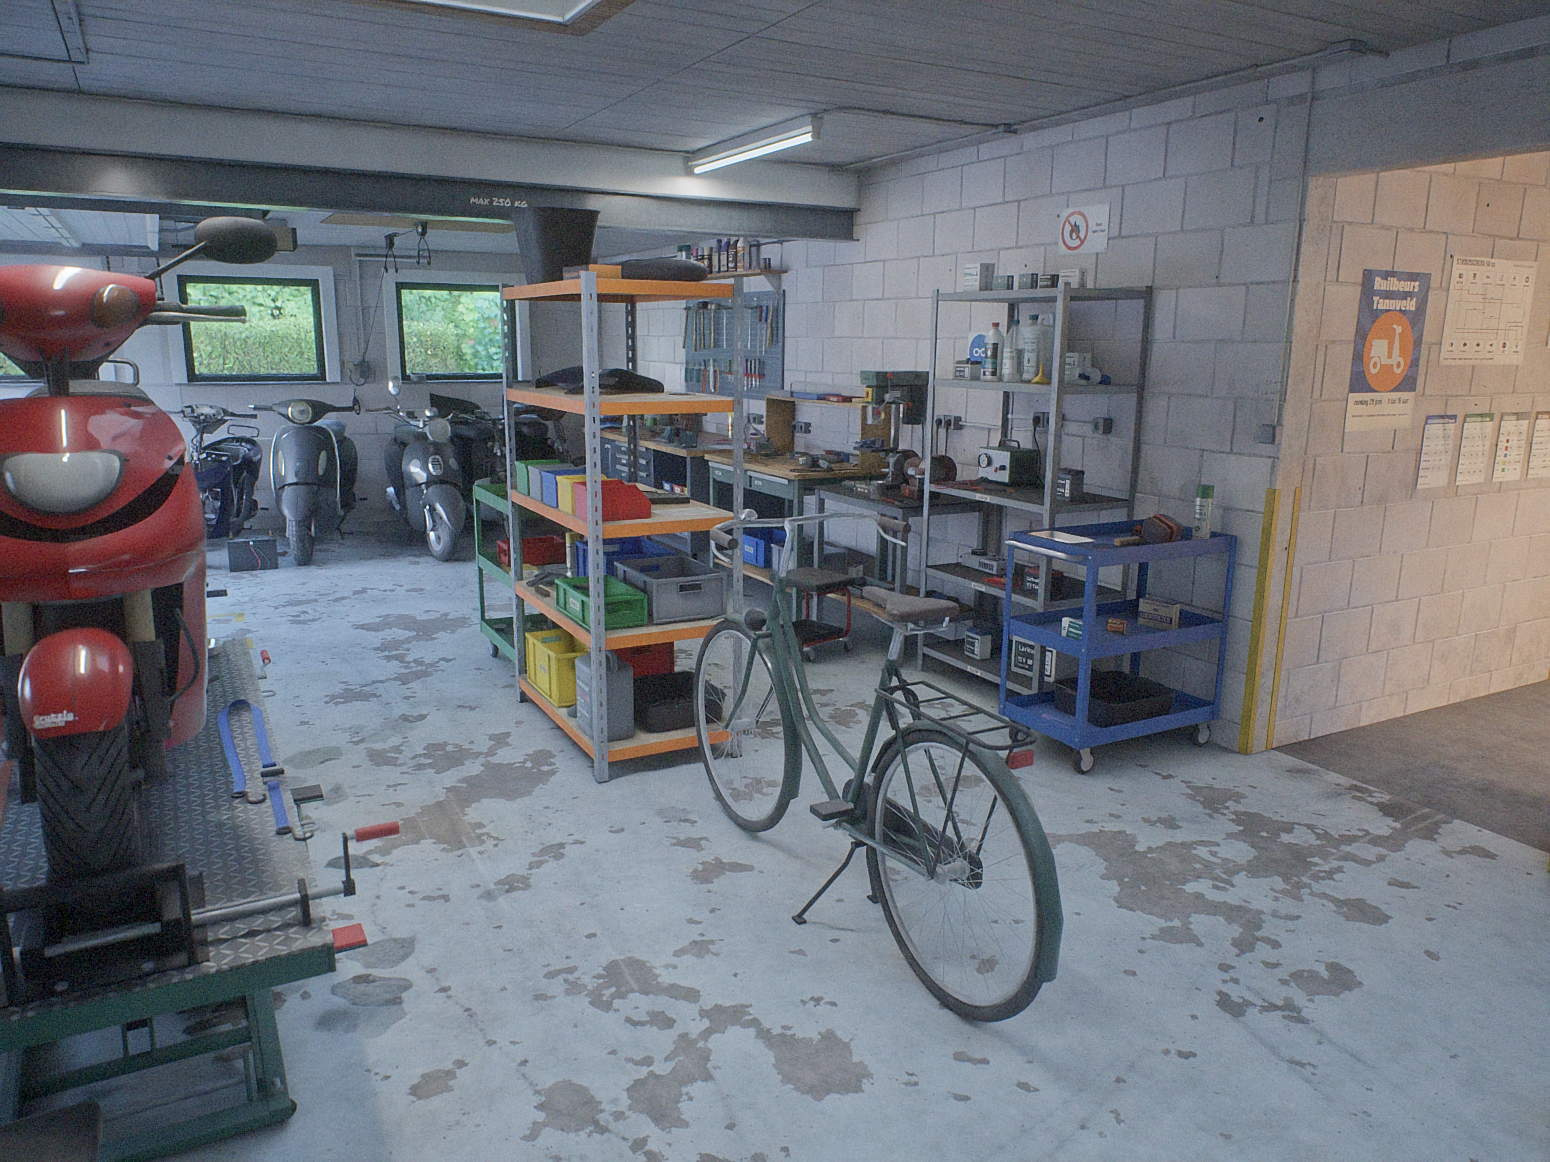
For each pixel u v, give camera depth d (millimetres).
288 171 4925
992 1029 2583
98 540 1951
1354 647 4526
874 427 6137
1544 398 4840
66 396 2081
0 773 2603
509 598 6755
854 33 3425
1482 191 4336
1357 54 3443
